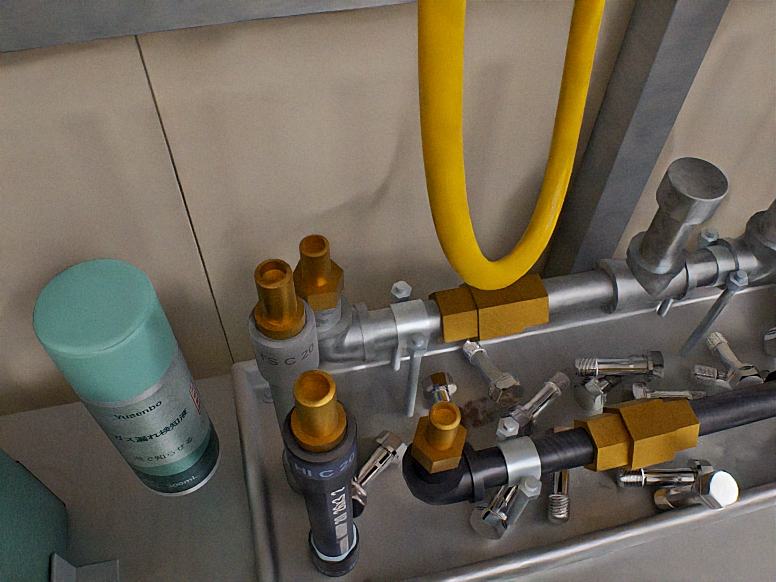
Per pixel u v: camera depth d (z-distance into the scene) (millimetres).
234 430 519
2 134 408
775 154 618
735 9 467
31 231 477
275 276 301
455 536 472
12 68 376
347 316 426
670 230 431
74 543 463
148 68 398
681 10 401
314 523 373
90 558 458
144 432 400
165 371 376
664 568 465
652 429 436
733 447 517
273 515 476
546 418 528
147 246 519
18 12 292
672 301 571
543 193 344
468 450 428
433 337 460
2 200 449
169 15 311
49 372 620
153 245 520
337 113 460
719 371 539
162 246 523
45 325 334
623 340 574
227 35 394
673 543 476
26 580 380
